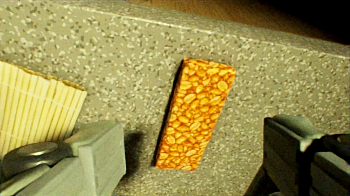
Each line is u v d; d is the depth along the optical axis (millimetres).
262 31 230
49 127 224
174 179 295
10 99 202
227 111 245
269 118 86
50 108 212
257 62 217
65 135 231
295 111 253
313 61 222
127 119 238
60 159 58
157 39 197
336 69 229
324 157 52
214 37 200
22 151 59
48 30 184
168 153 249
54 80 197
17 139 227
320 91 242
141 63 207
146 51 201
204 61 206
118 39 194
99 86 215
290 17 514
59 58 198
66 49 194
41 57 196
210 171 293
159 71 213
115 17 184
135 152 264
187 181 300
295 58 218
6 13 175
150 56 204
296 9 608
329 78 234
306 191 64
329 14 659
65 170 52
